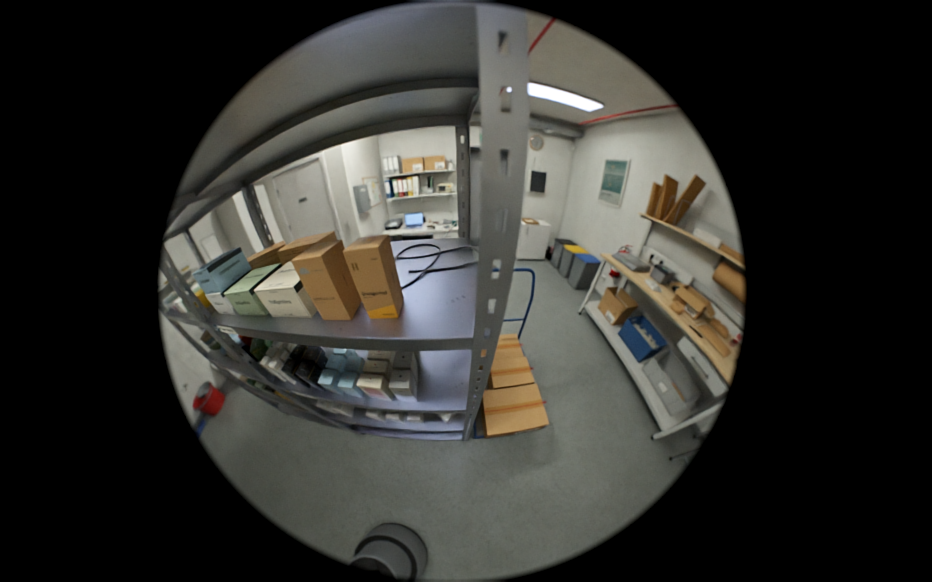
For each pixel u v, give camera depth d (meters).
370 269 0.218
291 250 0.373
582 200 2.423
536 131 2.151
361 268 0.216
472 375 0.309
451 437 0.973
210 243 1.033
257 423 0.881
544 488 0.689
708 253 0.638
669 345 1.068
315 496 0.579
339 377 0.495
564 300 2.289
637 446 0.698
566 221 3.013
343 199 1.735
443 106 0.277
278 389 0.494
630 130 1.077
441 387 0.533
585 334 1.761
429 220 3.048
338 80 0.120
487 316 0.212
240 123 0.098
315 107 0.166
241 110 0.077
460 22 0.058
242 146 0.158
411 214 2.884
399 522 0.556
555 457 0.851
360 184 1.915
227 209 1.065
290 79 0.079
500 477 0.806
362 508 0.597
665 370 0.974
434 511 0.635
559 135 2.140
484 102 0.084
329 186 1.604
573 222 2.797
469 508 0.649
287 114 0.147
